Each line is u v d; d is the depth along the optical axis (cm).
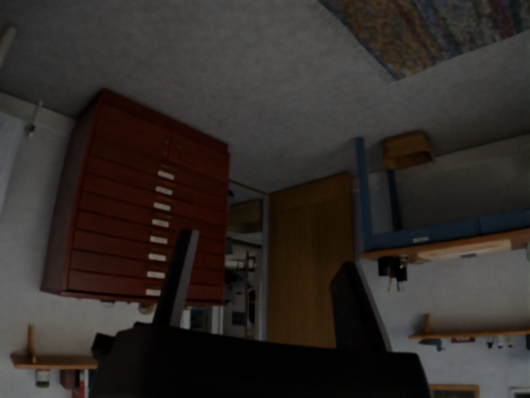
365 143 204.8
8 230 134.8
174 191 168.0
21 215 141.5
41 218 149.9
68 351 145.0
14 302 129.9
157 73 138.9
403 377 9.2
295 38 119.7
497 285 172.5
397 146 190.1
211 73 140.8
